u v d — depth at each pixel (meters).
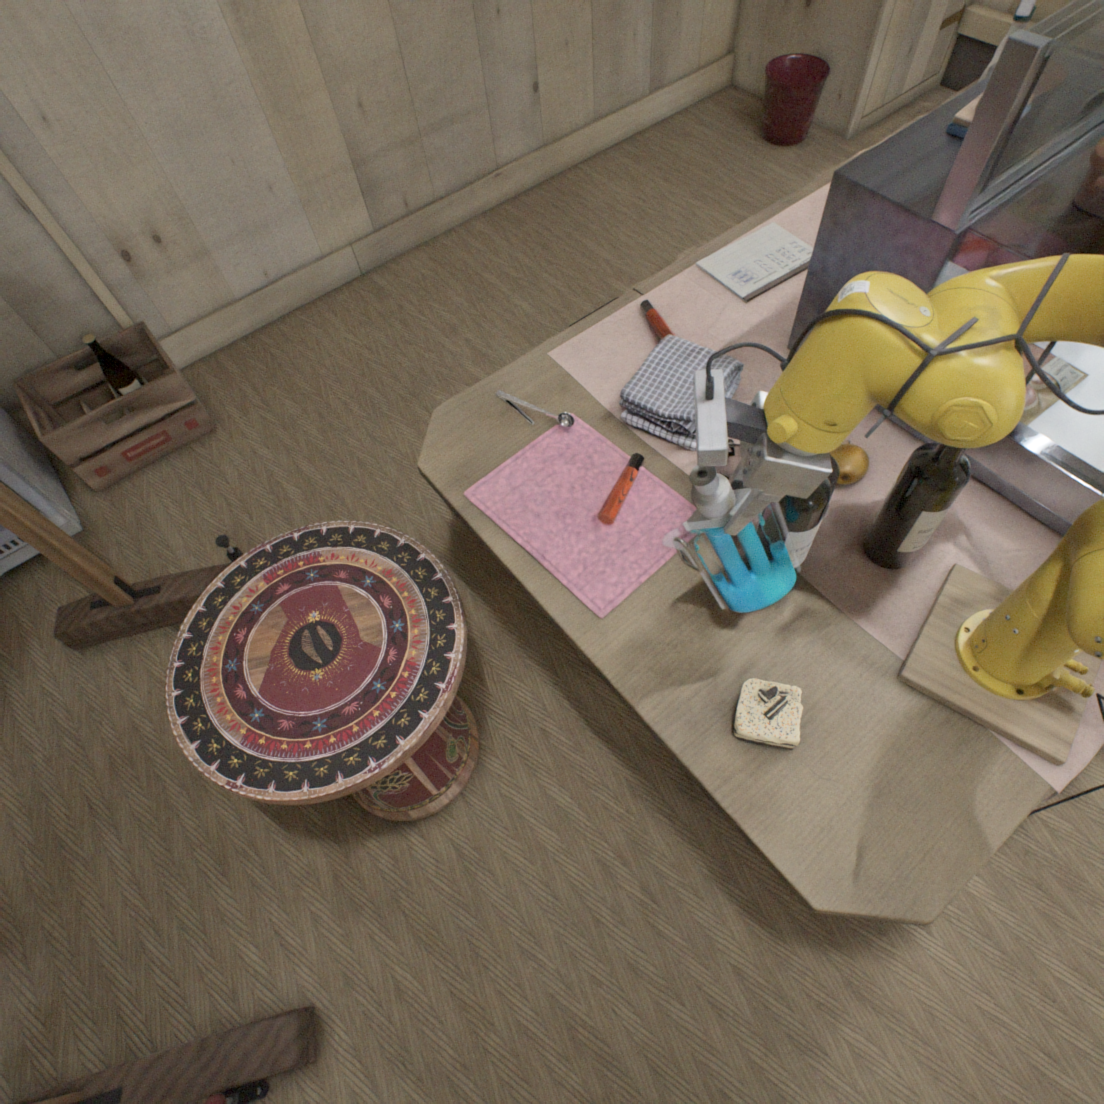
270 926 1.465
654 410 1.130
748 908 1.427
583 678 1.714
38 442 2.189
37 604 1.928
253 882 1.513
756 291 1.336
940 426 0.499
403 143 2.396
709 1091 1.276
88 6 1.698
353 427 2.202
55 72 1.735
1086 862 1.434
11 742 1.719
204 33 1.863
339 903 1.480
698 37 2.902
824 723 0.902
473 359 2.329
